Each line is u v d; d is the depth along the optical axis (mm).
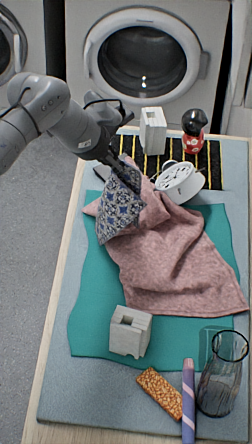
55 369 1514
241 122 2531
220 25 2760
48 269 2767
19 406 2402
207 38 2809
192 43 2784
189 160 1917
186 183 1740
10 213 2939
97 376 1508
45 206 2969
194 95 3017
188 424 1417
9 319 2618
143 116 1872
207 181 1871
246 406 1475
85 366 1522
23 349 2541
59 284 1668
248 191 1861
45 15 2847
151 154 1919
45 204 2976
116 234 1719
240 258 1720
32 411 1464
